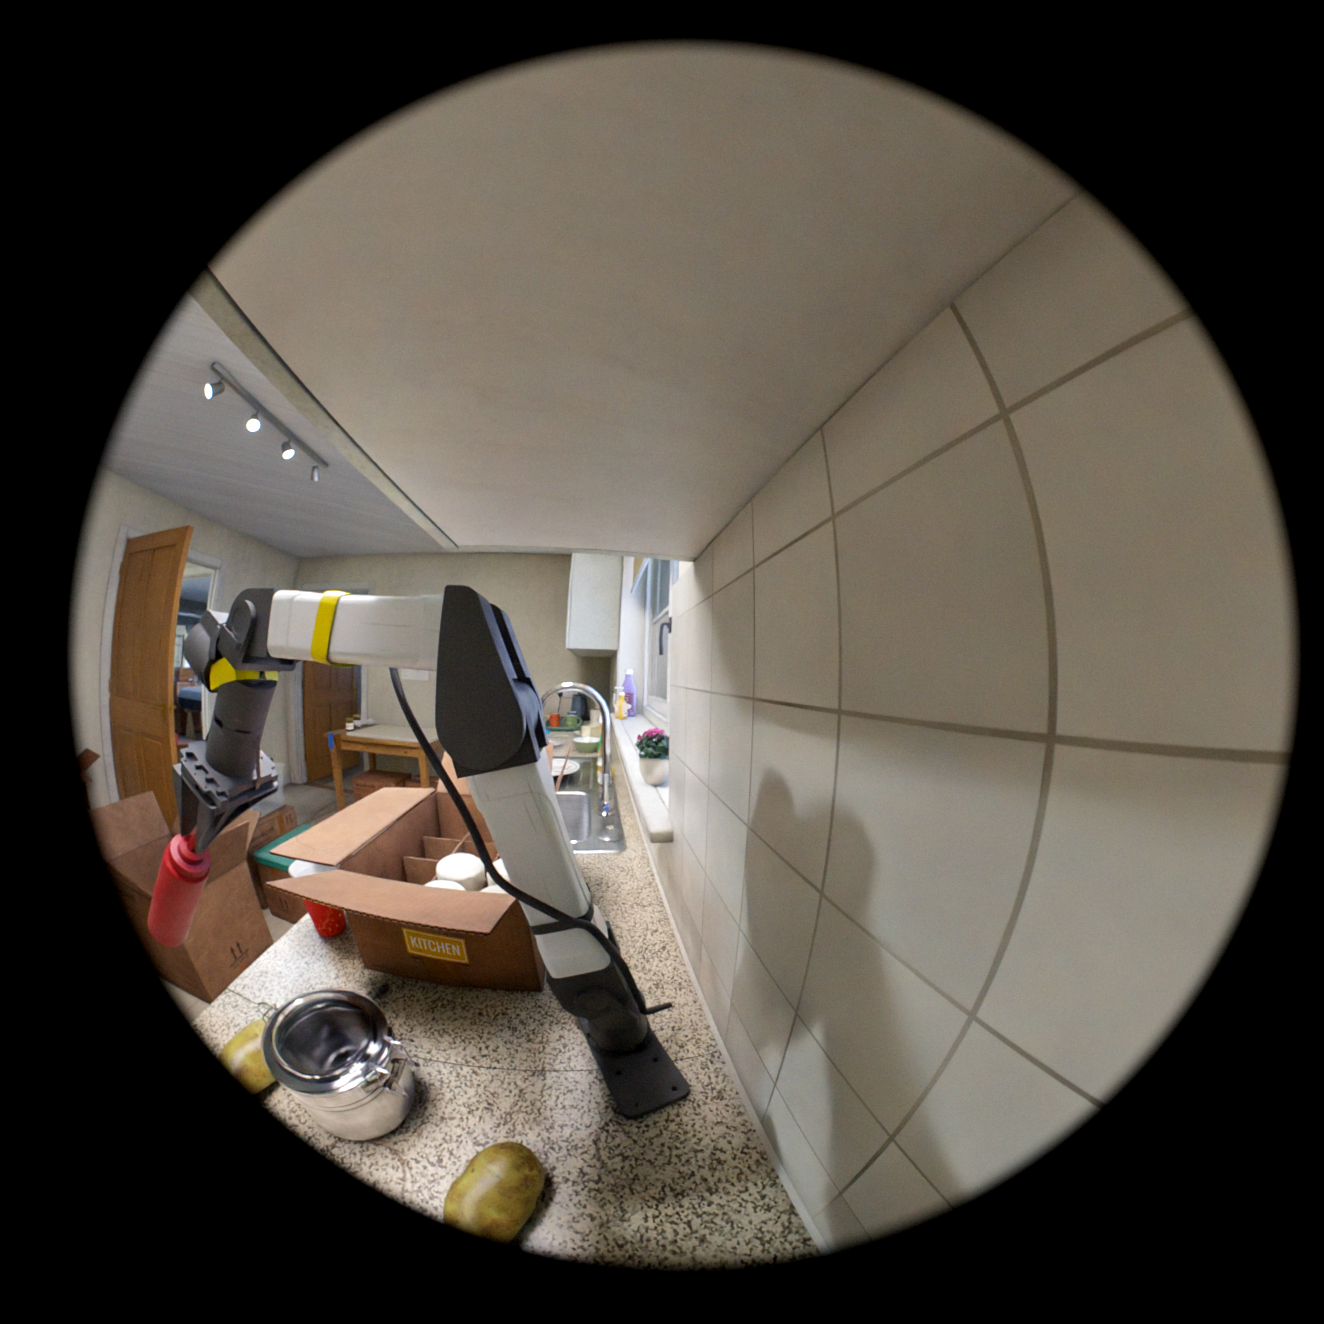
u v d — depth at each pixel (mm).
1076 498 54
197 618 2750
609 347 121
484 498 254
